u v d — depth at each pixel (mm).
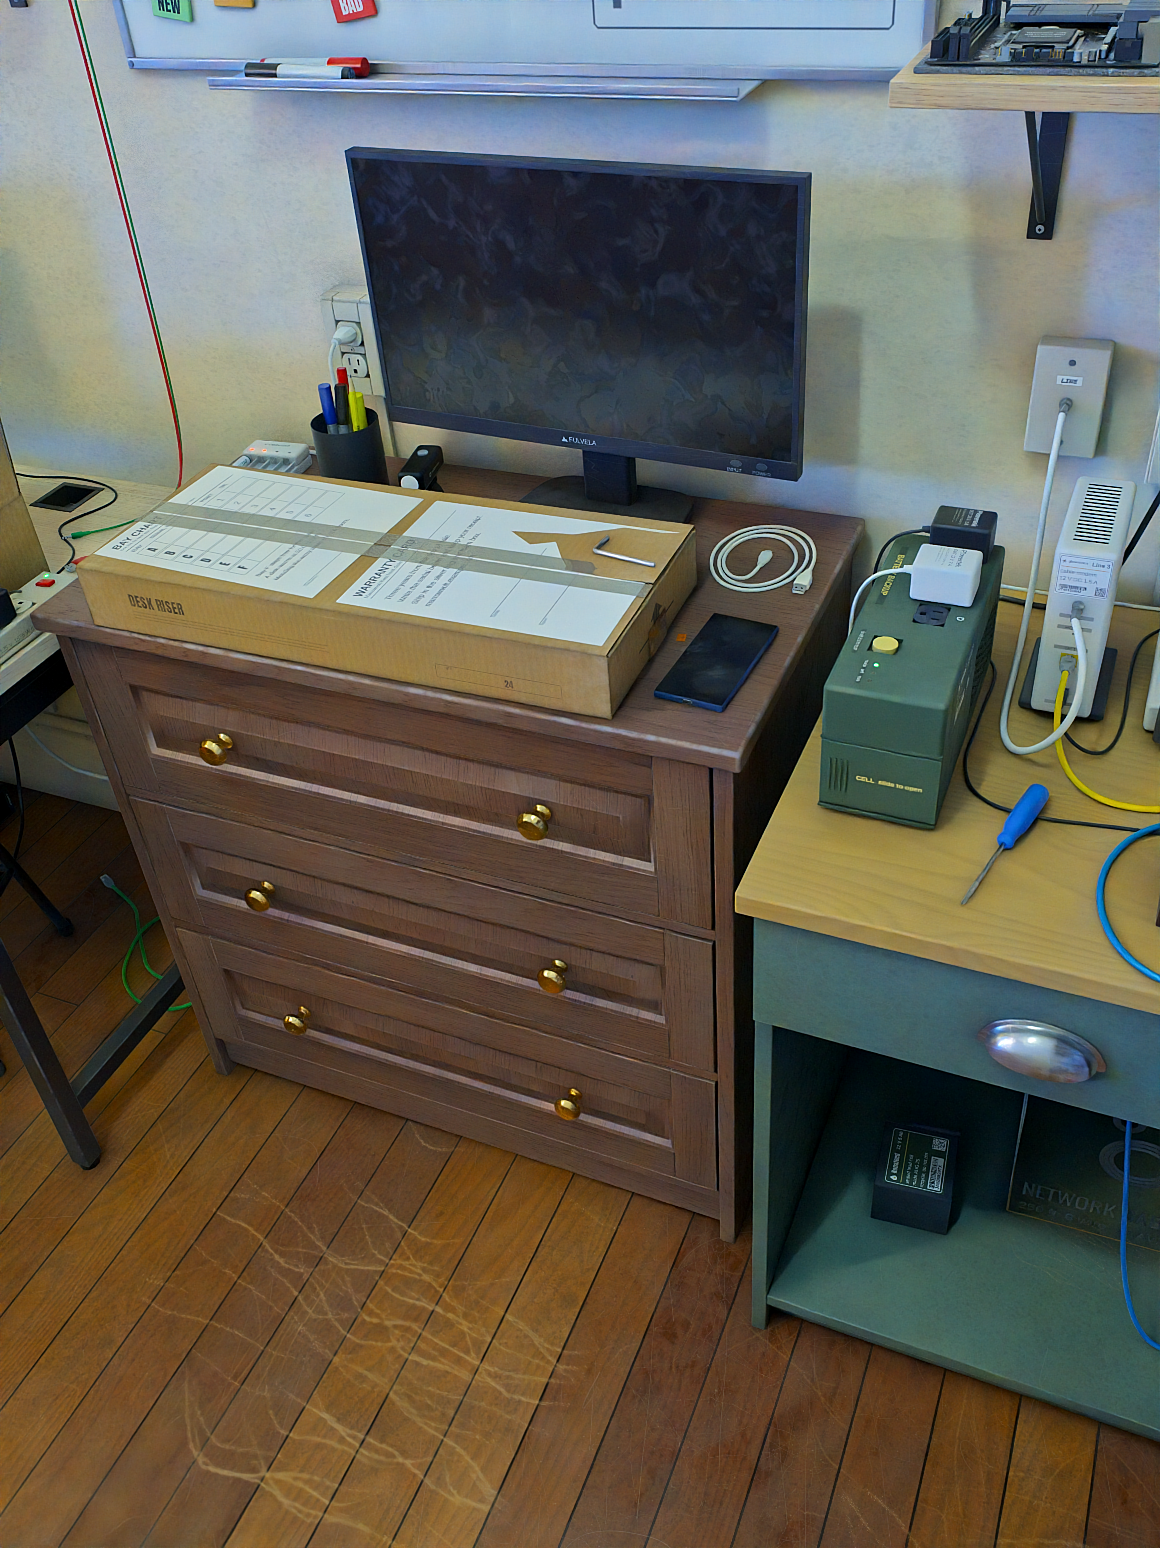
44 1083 1740
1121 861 1145
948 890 1132
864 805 1196
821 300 1419
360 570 1359
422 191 1374
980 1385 1543
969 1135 1716
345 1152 1855
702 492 1614
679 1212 1746
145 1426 1572
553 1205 1767
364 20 1423
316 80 1405
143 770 1600
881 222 1348
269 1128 1896
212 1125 1906
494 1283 1685
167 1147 1882
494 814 1404
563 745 1301
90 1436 1567
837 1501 1455
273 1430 1558
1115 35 1055
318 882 1606
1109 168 1240
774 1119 1385
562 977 1479
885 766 1161
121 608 1419
